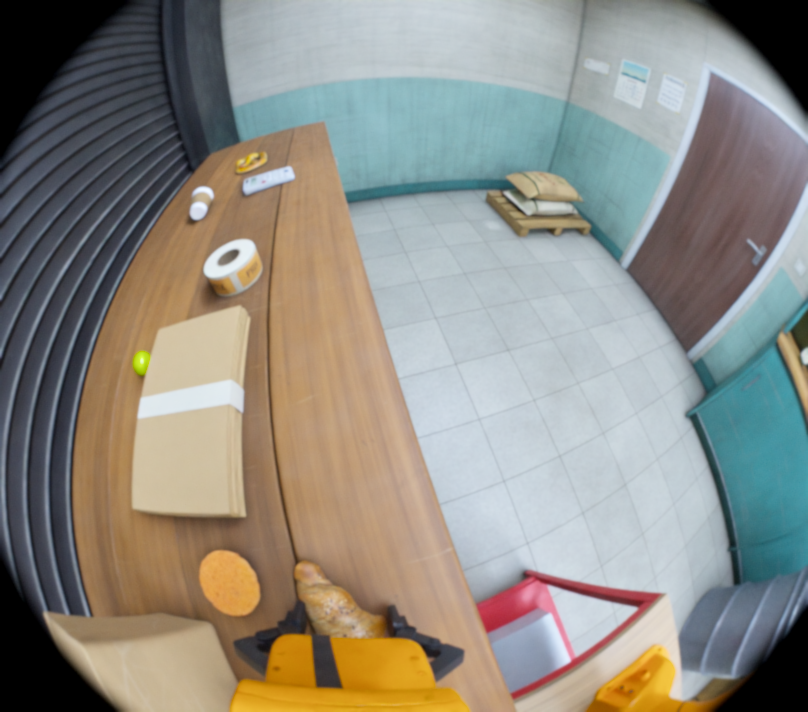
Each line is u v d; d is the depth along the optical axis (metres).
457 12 0.934
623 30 0.621
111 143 0.322
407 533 0.249
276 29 0.779
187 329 0.333
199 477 0.232
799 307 0.461
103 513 0.194
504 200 2.183
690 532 0.883
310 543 0.236
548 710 0.164
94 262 0.399
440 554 0.238
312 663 0.090
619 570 0.859
